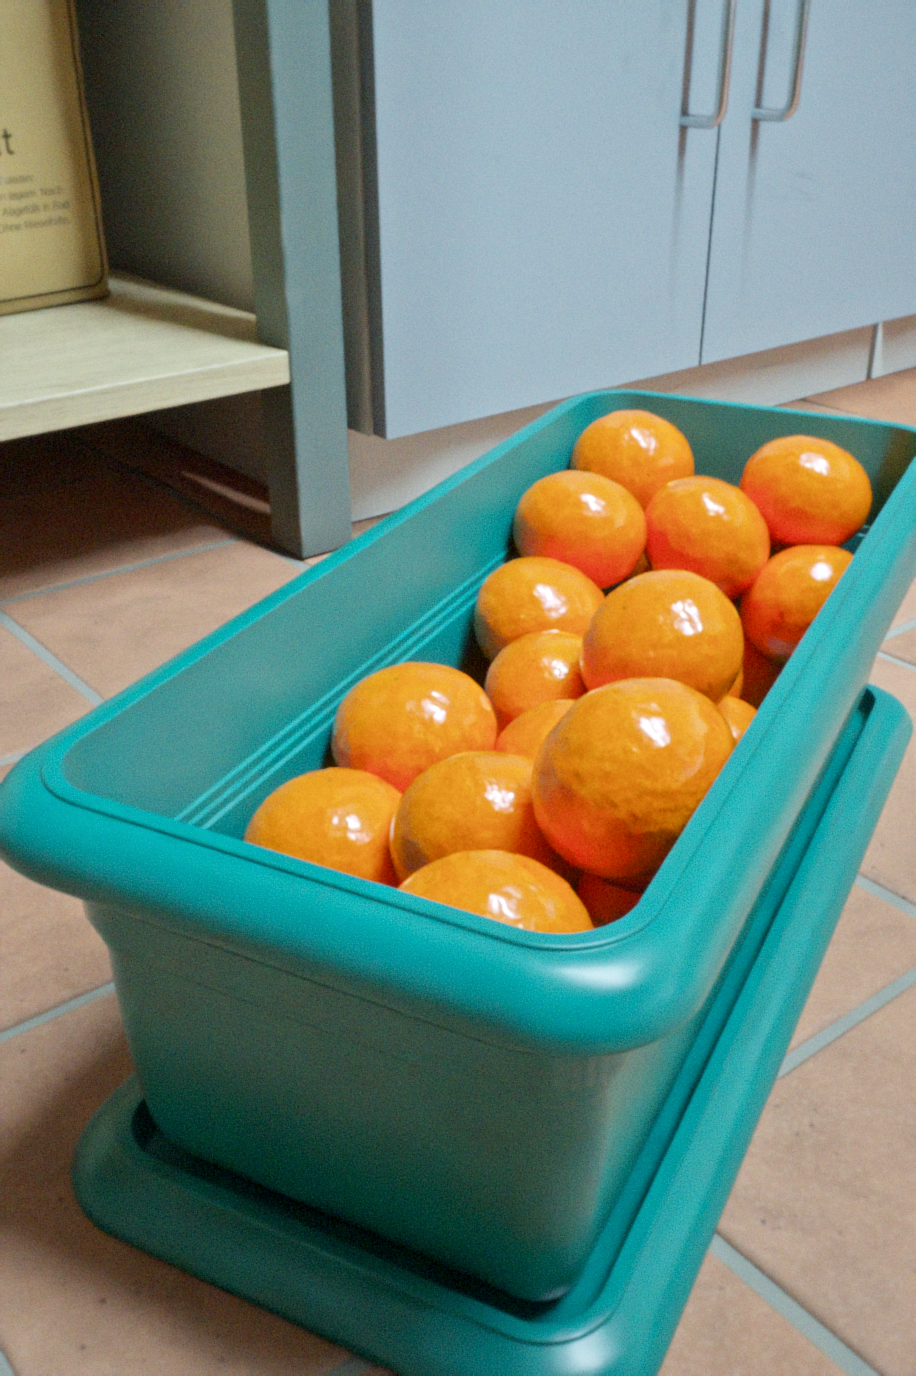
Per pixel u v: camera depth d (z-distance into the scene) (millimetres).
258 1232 426
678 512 645
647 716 388
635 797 383
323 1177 417
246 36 818
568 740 395
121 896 357
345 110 863
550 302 990
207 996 399
